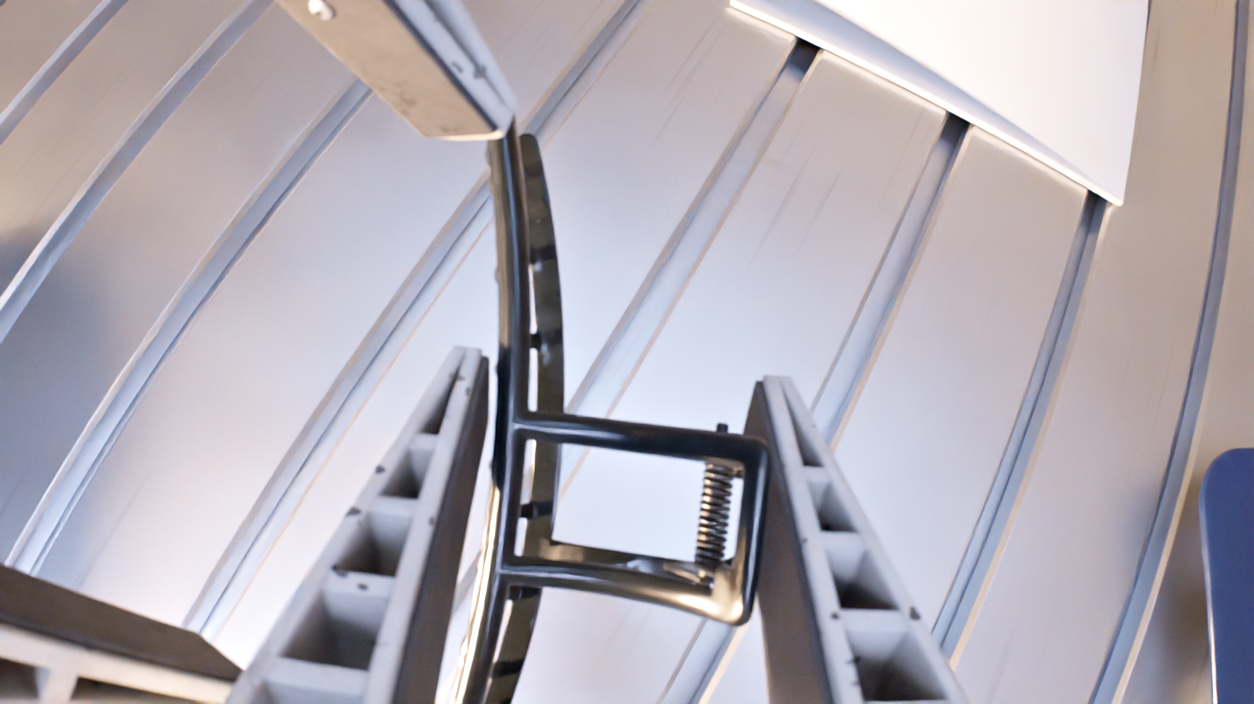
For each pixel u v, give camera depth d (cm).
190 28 23.9
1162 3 28.9
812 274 22.7
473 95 8.2
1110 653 20.8
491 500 10.4
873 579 7.9
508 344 10.5
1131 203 24.9
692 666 20.0
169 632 6.7
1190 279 24.1
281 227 21.7
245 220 22.1
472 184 22.7
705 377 21.4
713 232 23.0
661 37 25.1
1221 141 26.5
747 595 9.1
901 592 7.5
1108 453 21.7
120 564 18.1
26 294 21.0
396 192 22.4
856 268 22.9
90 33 24.2
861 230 23.3
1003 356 22.4
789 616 7.9
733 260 22.6
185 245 21.3
